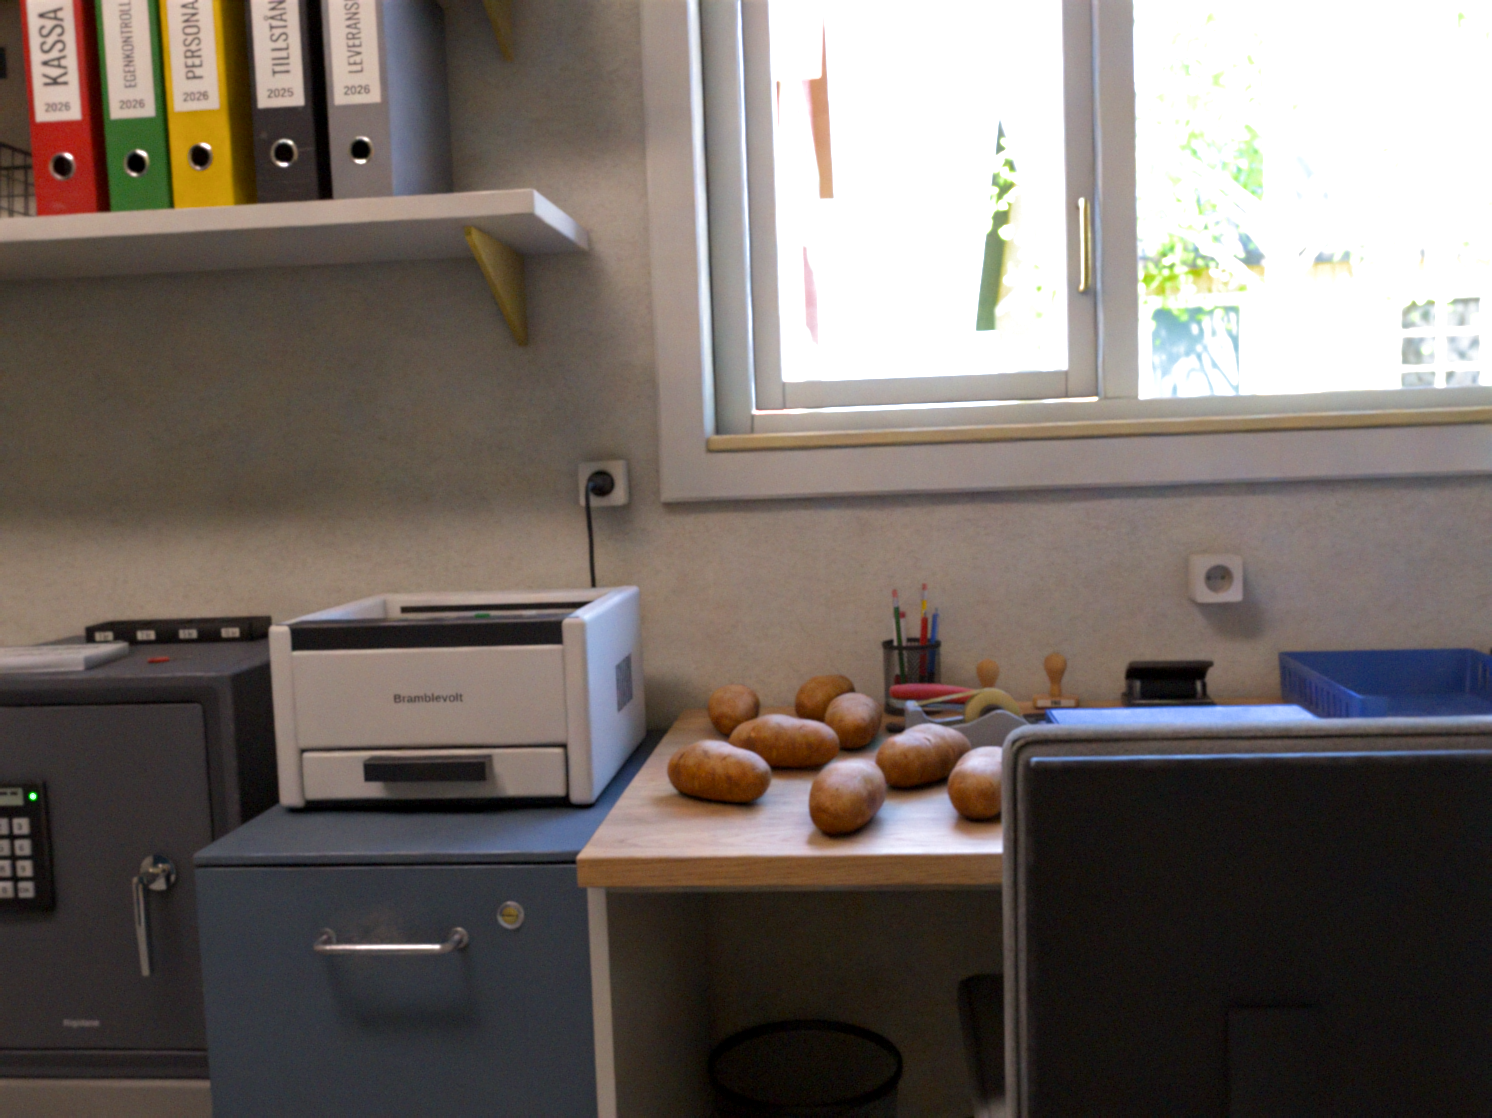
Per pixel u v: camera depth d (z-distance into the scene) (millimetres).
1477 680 1807
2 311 2007
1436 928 1095
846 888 1264
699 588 1950
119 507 2016
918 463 1894
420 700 1526
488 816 1511
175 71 1647
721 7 1976
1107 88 1938
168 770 1610
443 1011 1394
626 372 1932
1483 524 1846
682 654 1960
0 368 2014
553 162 1916
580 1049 1384
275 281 1966
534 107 1912
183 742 1605
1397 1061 1117
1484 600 1855
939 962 1965
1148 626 1898
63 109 1671
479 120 1920
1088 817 1103
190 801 1611
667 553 1949
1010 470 1880
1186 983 1120
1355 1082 1123
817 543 1929
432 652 1520
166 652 1787
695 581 1949
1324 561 1869
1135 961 1121
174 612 2023
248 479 1995
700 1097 1881
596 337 1932
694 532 1943
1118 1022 1131
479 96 1917
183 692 1597
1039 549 1902
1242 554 1878
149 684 1601
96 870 1629
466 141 1924
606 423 1941
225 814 1606
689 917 1827
